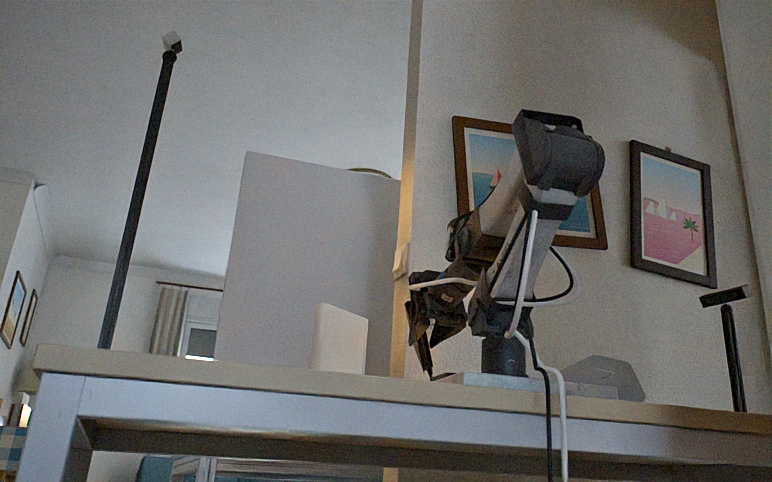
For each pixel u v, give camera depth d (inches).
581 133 40.04
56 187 201.00
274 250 92.54
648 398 77.12
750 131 33.19
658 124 93.38
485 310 41.02
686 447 37.69
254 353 86.79
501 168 80.72
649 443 36.99
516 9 91.60
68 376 28.70
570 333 76.53
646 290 82.48
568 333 76.44
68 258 261.16
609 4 98.60
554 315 76.63
